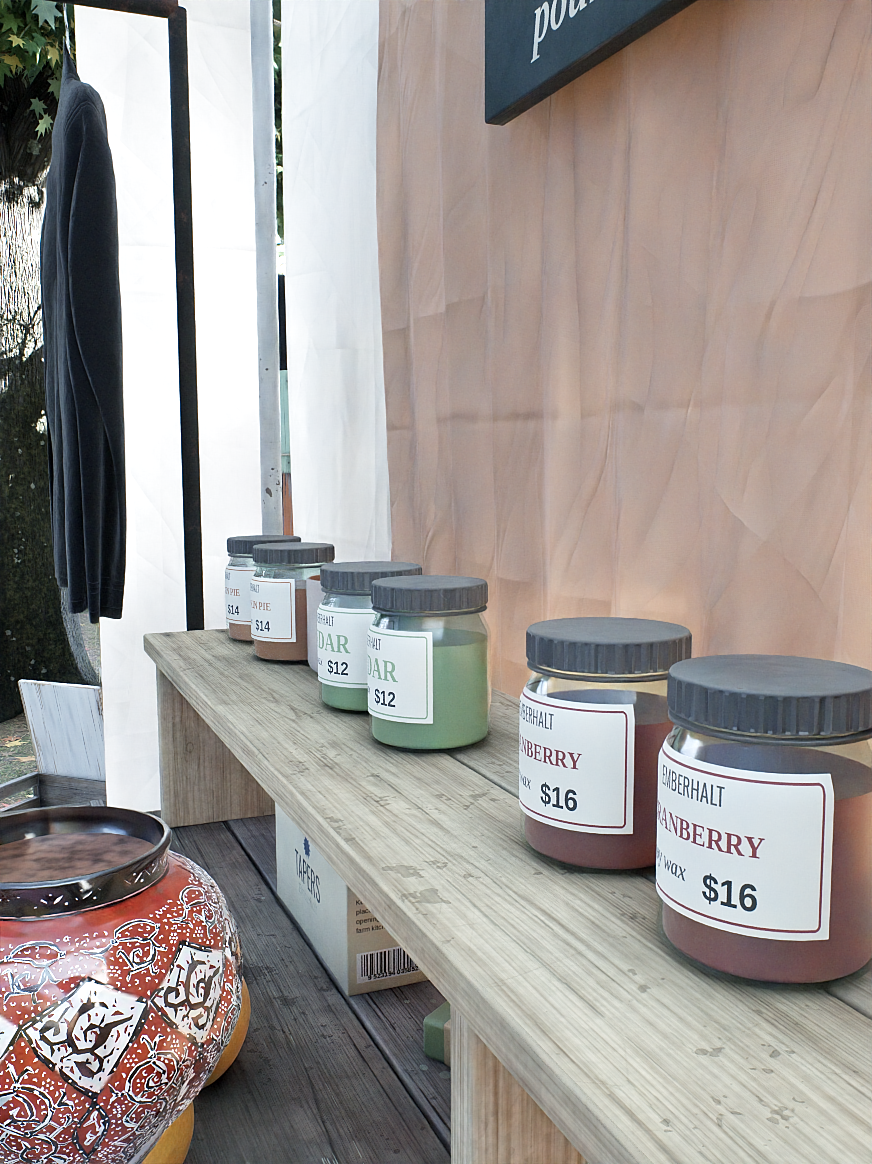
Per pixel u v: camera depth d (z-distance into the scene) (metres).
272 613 0.940
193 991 0.327
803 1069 0.315
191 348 1.510
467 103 1.080
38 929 0.315
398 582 0.669
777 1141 0.282
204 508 1.920
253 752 0.668
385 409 1.438
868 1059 0.321
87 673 5.335
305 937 0.865
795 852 0.349
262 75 1.825
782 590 0.689
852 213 0.622
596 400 0.890
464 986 0.376
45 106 4.575
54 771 2.741
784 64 0.652
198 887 0.356
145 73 1.804
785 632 0.690
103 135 1.237
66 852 0.367
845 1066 0.317
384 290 1.296
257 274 1.870
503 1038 0.349
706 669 0.387
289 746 0.675
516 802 0.563
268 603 0.941
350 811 0.550
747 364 0.691
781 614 0.691
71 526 1.311
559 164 0.900
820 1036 0.333
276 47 4.659
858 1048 0.327
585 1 0.782
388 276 1.290
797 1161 0.274
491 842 0.504
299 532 1.875
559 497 0.924
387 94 1.278
